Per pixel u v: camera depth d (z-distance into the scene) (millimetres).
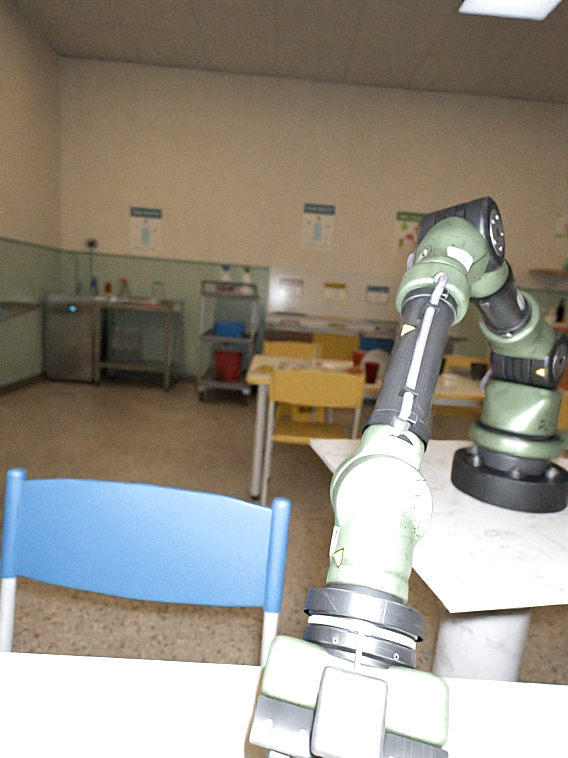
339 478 311
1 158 3503
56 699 355
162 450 2775
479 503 696
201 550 636
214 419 3528
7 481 648
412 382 337
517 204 4547
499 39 3458
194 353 4768
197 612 1413
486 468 713
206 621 1378
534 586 495
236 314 4702
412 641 260
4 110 3499
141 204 4500
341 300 4648
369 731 215
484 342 4788
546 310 4737
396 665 248
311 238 4577
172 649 1264
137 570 645
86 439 2860
